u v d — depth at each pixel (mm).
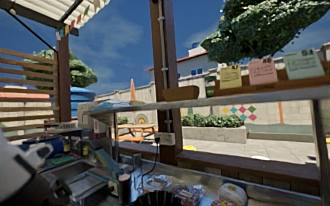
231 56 6423
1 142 206
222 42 5982
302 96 306
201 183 698
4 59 1542
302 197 486
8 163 202
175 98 597
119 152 1189
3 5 1570
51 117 1869
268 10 4611
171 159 868
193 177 723
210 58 7313
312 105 453
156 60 937
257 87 375
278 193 523
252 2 5358
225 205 470
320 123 436
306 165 608
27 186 221
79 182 722
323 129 422
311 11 4119
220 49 6198
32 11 1789
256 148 3511
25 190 217
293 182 534
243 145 3837
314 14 4153
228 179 625
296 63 360
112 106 756
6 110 1523
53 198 271
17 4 1672
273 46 5109
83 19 2165
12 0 1701
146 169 917
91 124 1184
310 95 299
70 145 1599
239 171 641
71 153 1465
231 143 4113
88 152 1232
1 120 1485
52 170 1069
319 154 444
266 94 344
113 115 1073
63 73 2008
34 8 1870
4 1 1579
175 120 897
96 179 742
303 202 484
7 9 1597
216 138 4440
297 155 2892
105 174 765
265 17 4719
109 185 677
